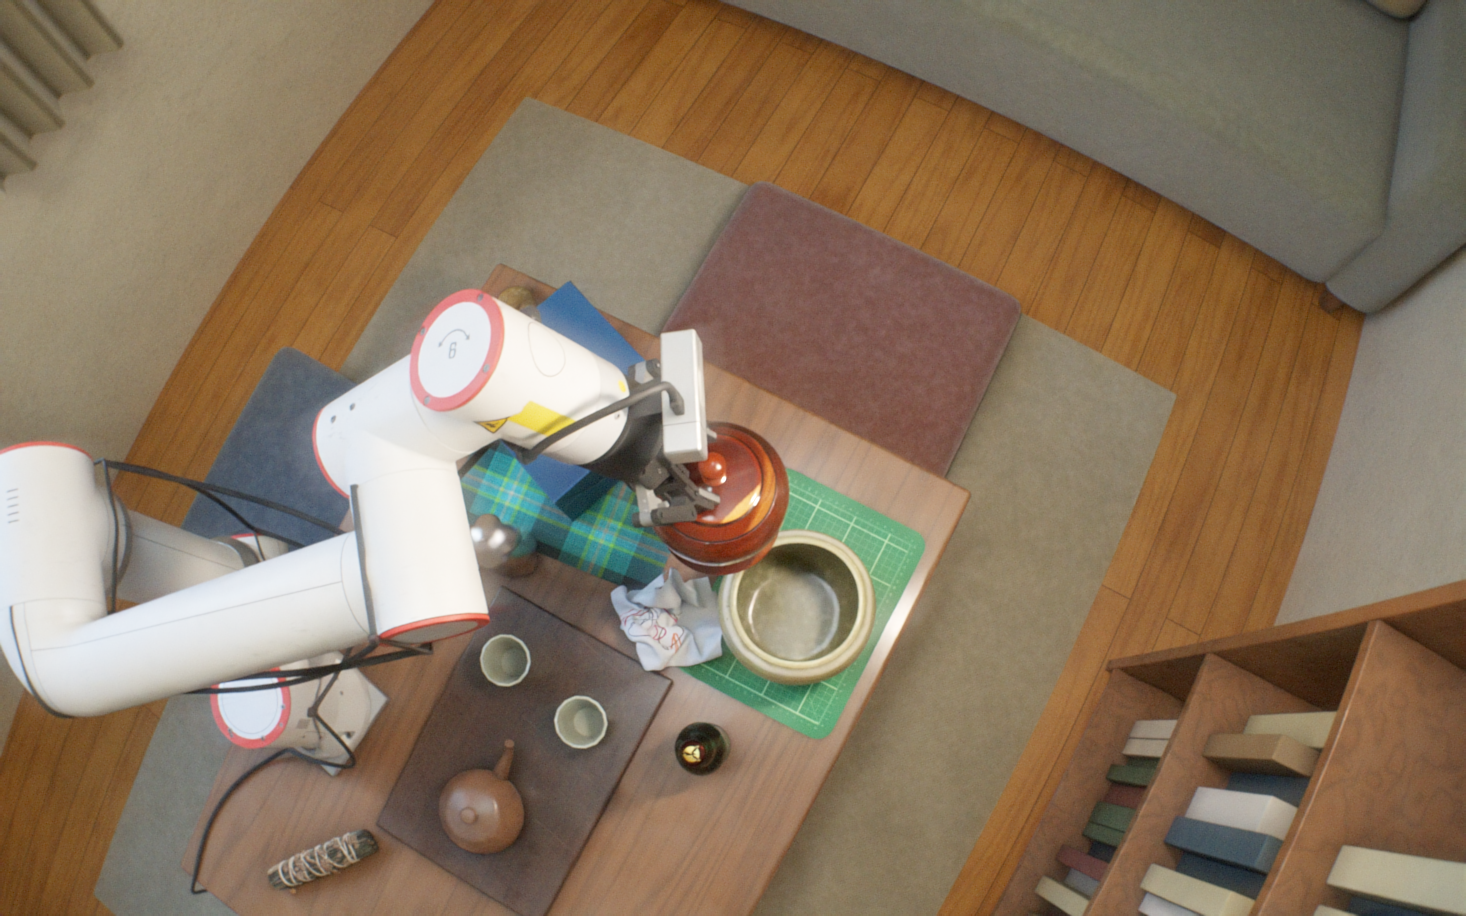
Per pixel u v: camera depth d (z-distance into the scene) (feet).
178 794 5.046
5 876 4.864
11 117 3.336
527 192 5.953
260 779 3.970
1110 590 5.350
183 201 5.098
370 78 6.256
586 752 3.966
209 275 5.685
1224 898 2.847
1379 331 5.423
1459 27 4.212
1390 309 5.352
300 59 5.444
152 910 4.849
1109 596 5.342
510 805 3.723
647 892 3.870
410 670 4.100
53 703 2.062
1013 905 4.723
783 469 2.930
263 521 5.236
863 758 5.126
